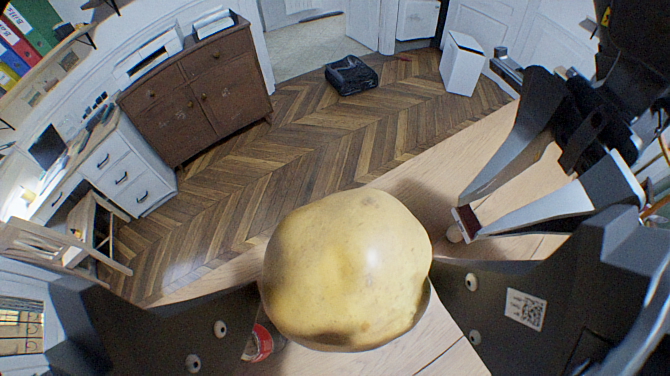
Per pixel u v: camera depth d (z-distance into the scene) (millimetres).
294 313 70
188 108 1036
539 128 76
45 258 414
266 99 1333
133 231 1165
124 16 552
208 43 830
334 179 1322
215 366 50
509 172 93
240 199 1274
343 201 84
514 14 1173
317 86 1781
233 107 1230
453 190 412
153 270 1040
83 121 699
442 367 260
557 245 337
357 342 69
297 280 71
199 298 61
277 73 1934
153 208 1238
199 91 1009
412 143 1445
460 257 348
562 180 418
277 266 78
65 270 599
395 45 1990
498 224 79
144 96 789
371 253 66
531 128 78
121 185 908
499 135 487
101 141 653
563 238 342
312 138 1483
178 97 946
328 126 1534
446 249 357
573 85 63
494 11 1321
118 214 1081
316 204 93
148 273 1027
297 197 1272
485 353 51
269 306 85
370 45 2095
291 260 75
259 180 1335
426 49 2187
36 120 429
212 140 1314
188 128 1130
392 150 1418
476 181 90
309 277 69
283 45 2284
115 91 852
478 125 502
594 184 51
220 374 51
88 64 565
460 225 310
